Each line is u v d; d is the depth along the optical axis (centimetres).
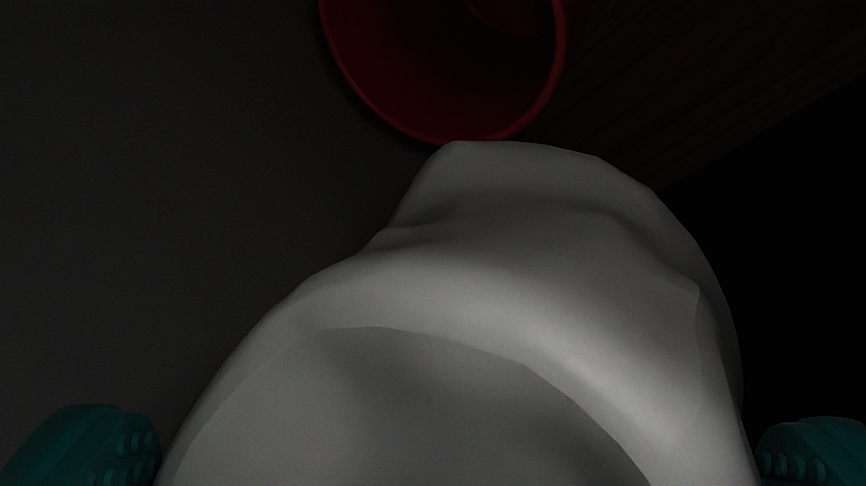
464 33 38.5
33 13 33.1
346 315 8.3
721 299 13.0
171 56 36.5
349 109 42.1
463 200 13.0
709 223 141.0
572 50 29.7
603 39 37.5
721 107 36.5
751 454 9.4
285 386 9.0
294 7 42.9
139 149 33.4
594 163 13.3
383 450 8.9
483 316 7.6
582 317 7.7
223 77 37.8
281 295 34.6
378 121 43.1
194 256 32.8
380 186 41.1
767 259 139.3
